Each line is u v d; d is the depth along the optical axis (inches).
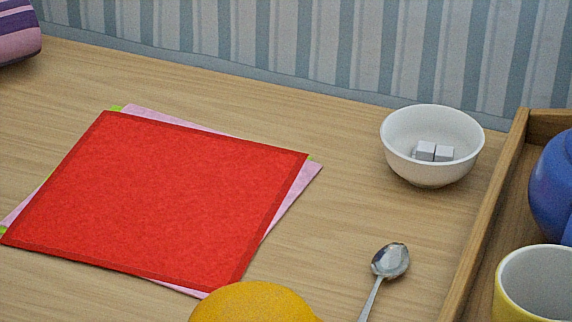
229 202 44.14
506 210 43.79
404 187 45.24
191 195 44.40
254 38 50.44
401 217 43.97
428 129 46.48
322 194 44.86
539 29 46.48
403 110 45.94
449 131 46.28
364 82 49.89
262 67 51.05
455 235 43.30
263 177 45.24
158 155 46.12
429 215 44.08
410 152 46.24
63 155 46.34
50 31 53.79
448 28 47.51
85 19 52.85
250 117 48.32
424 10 47.45
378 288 40.53
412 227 43.58
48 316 40.05
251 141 46.85
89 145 46.51
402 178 45.63
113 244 42.39
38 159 46.14
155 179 45.05
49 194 44.33
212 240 42.61
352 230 43.41
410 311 40.46
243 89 49.74
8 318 39.97
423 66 48.72
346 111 48.72
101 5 52.21
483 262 41.75
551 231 40.66
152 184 44.84
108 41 53.08
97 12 52.44
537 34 46.60
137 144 46.60
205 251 42.19
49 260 42.03
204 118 48.23
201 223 43.27
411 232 43.38
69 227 43.01
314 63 50.08
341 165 46.15
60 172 45.28
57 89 49.52
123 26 52.28
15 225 43.05
